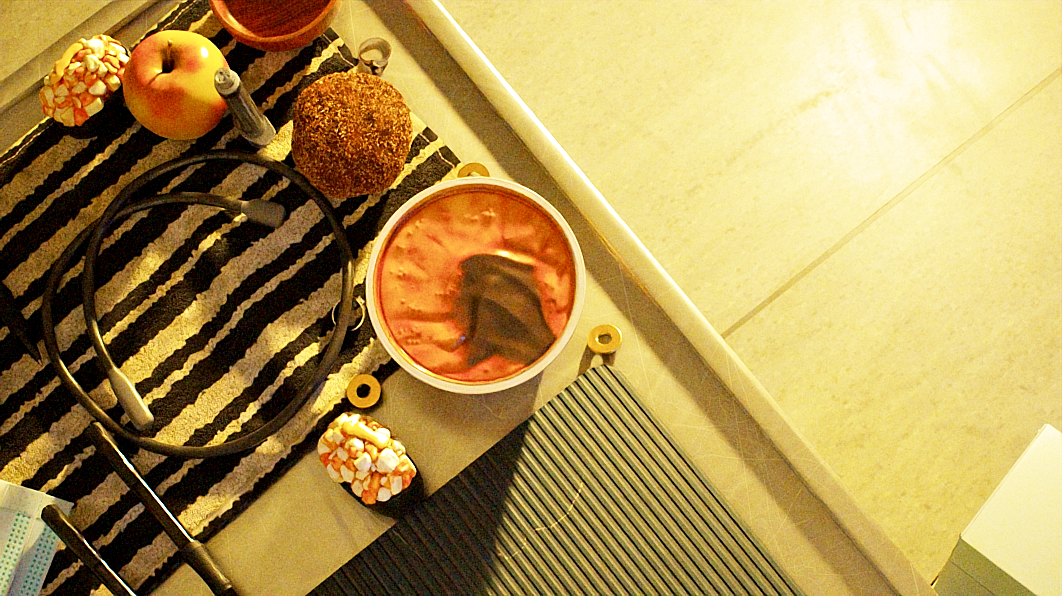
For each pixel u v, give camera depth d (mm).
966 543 1462
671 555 974
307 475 1014
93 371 1040
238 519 1010
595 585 973
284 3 1093
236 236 1052
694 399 1005
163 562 1002
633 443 995
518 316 988
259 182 1066
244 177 1068
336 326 1021
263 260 1046
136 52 1043
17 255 1067
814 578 969
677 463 989
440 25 1083
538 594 974
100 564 992
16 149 1089
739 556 970
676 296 1017
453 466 1007
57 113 1057
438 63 1083
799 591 961
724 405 1002
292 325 1031
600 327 1021
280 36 1060
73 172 1081
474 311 990
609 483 989
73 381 1033
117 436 1027
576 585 974
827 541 974
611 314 1025
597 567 976
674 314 1014
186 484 1014
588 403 1004
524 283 993
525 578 978
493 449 1001
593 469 992
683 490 984
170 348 1040
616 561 976
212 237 1052
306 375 1020
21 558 1010
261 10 1092
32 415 1036
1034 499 1466
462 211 1005
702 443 997
